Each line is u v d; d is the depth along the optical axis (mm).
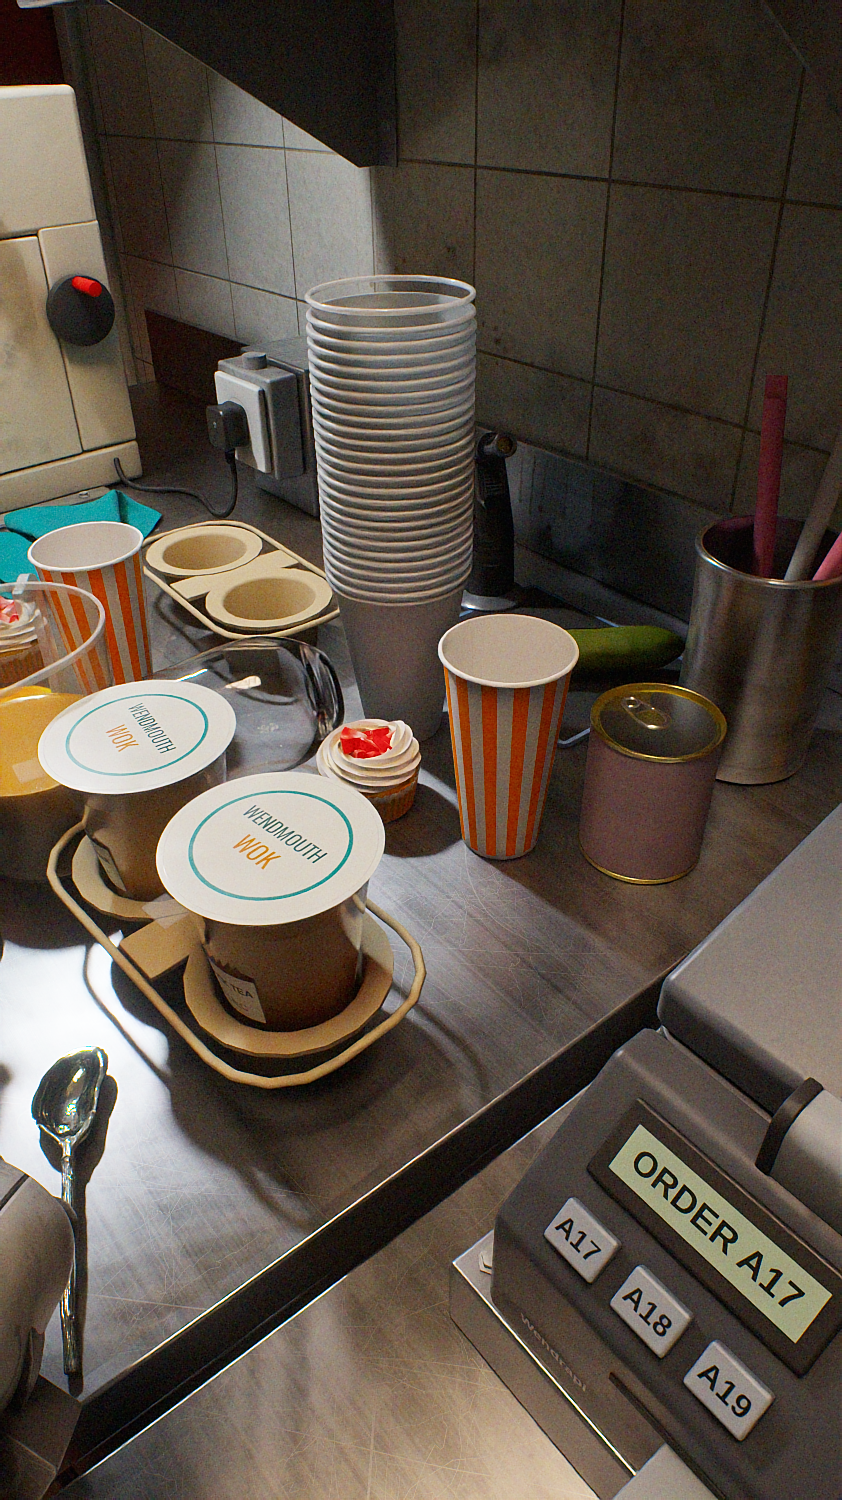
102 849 485
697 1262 266
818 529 594
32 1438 215
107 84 1241
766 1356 251
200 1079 466
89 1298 383
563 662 542
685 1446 261
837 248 609
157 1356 369
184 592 775
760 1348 253
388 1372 360
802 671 583
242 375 938
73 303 954
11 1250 220
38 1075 468
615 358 782
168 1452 339
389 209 920
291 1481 331
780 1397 246
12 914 556
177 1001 504
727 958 299
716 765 535
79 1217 410
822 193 602
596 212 740
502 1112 464
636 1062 299
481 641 558
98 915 555
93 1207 414
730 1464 247
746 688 593
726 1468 248
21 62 1274
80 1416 354
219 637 808
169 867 401
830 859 314
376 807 600
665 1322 264
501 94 764
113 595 635
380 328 496
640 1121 288
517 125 765
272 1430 345
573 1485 328
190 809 431
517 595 834
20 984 514
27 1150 436
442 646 527
